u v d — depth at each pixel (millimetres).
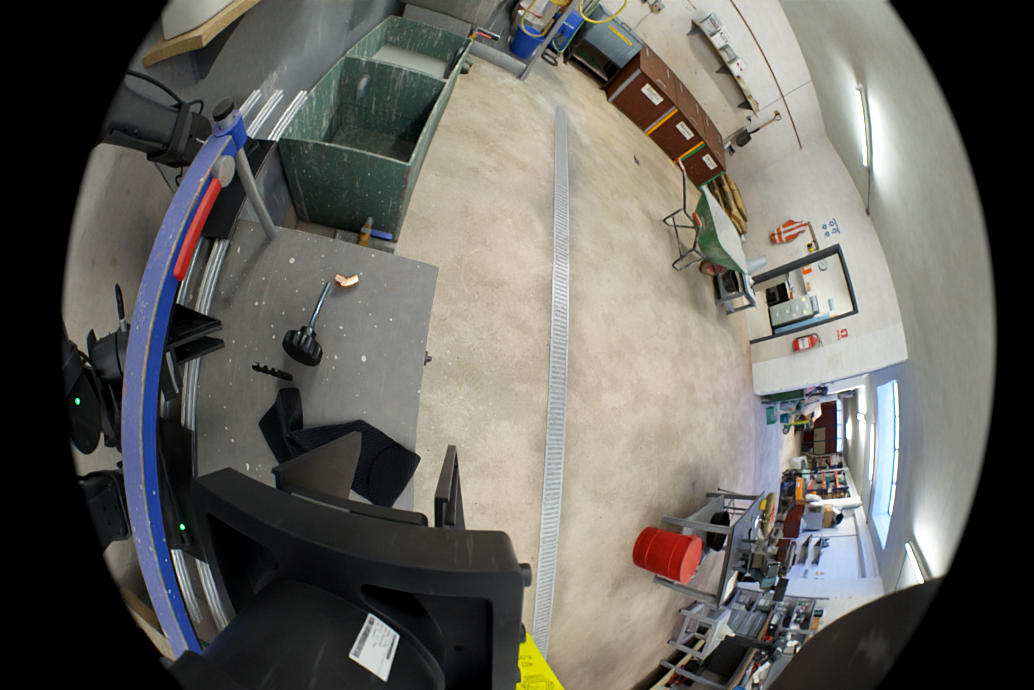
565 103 2068
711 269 2702
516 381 1291
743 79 2056
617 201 2069
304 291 303
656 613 1509
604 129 2310
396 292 378
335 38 482
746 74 1961
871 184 1105
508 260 1396
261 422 234
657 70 2221
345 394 315
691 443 2025
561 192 1717
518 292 1391
